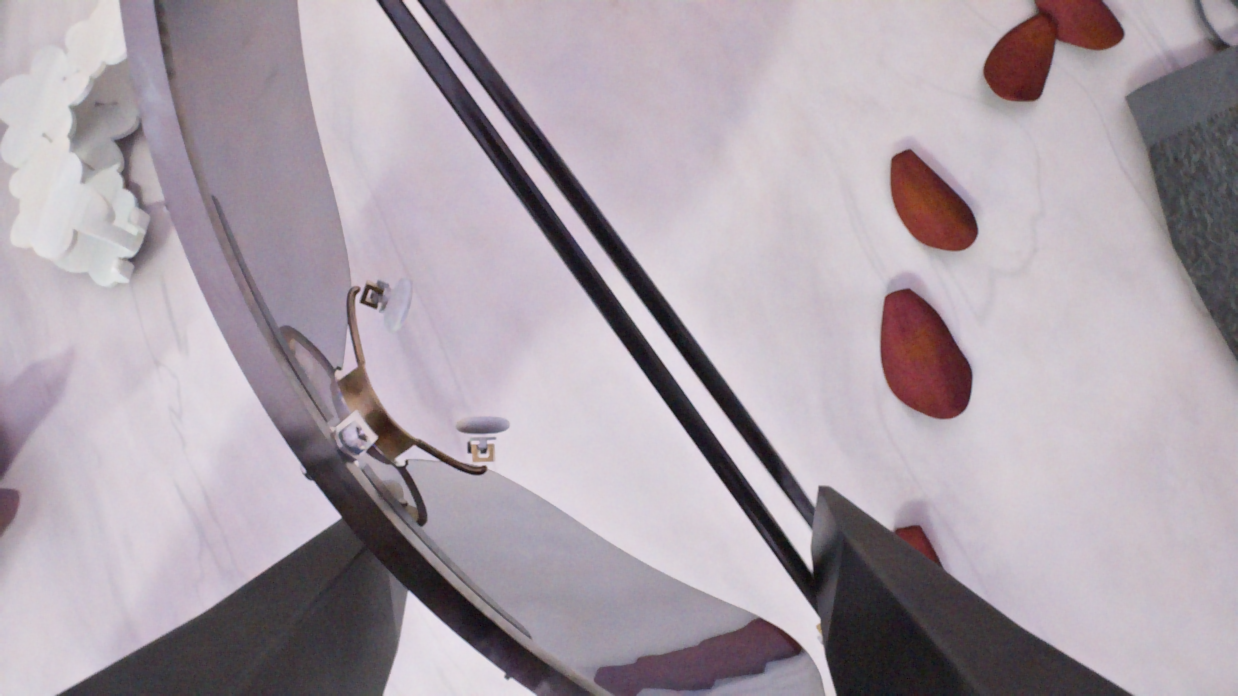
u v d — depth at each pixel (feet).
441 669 0.992
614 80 1.118
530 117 0.388
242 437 1.053
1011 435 1.012
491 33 1.140
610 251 0.398
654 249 1.074
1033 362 1.026
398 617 0.382
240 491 1.041
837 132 1.092
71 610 1.022
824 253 1.063
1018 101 1.059
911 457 1.013
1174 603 0.966
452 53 1.137
